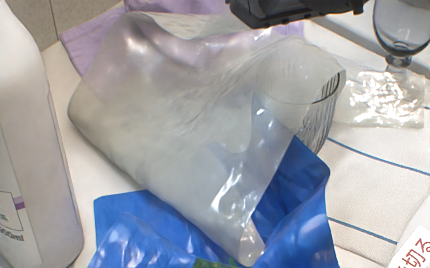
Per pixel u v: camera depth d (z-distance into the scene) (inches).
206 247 24.37
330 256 20.88
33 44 19.32
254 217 25.75
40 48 35.65
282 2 17.97
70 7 36.00
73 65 31.83
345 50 32.53
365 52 32.43
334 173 27.37
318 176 23.15
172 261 21.05
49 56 32.38
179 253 21.34
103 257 20.59
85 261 24.72
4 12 18.53
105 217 25.90
